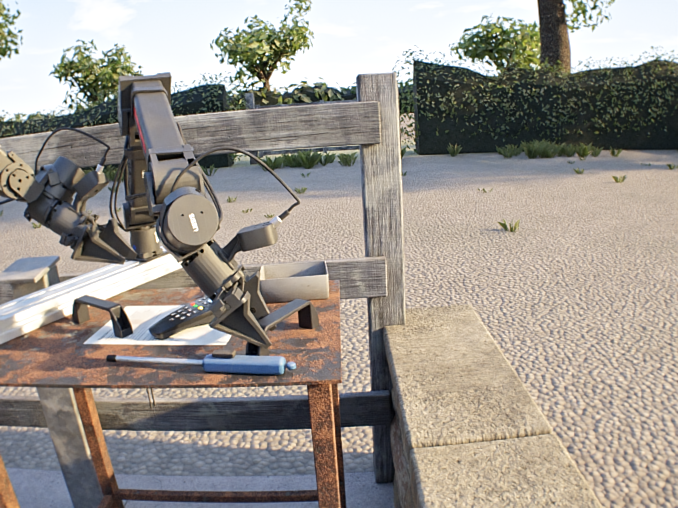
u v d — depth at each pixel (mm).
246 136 1175
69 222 821
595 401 1749
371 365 1344
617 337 2223
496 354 1115
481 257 3609
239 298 644
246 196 7000
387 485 1429
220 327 660
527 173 7745
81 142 1174
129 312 909
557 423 1651
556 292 2844
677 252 3390
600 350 2122
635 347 2109
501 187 6541
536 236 4071
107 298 986
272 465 1562
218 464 1572
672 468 1343
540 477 713
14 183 766
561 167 8329
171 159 688
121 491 1130
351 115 1164
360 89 1175
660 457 1400
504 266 3375
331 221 5078
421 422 889
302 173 8609
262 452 1630
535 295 2827
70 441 1242
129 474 1517
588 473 1386
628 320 2386
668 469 1342
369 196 1235
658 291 2713
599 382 1871
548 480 704
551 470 725
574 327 2376
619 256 3403
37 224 6114
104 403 1345
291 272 1001
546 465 738
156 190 661
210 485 1459
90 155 1182
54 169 833
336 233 4576
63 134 1168
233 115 1163
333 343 749
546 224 4450
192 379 660
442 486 720
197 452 1636
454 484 722
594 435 1558
